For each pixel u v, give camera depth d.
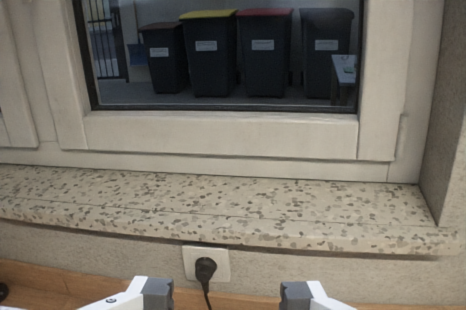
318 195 0.645
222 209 0.622
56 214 0.629
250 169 0.709
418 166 0.640
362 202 0.616
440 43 0.542
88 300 0.760
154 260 0.686
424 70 0.565
